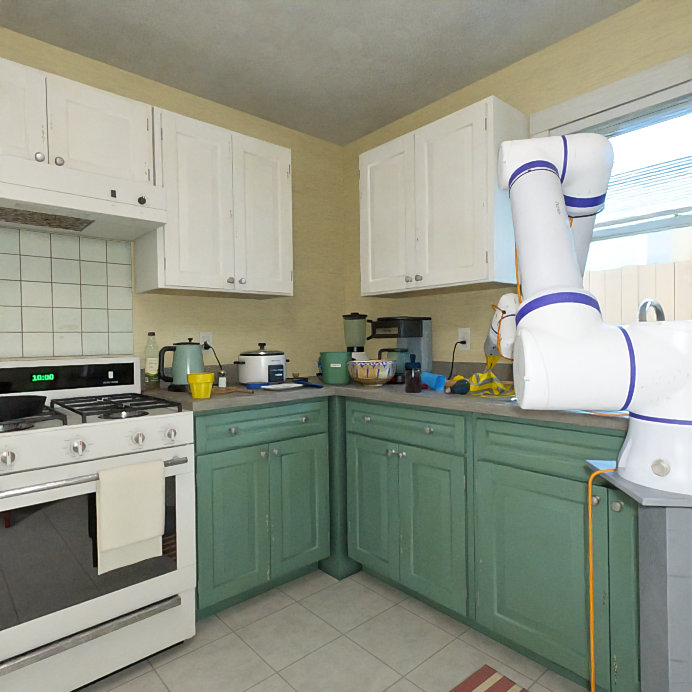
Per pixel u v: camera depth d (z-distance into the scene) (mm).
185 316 2391
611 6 1828
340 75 2260
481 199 1965
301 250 2870
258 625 1890
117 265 2172
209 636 1826
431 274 2167
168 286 2029
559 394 837
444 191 2105
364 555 2138
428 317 2453
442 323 2518
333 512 2245
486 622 1673
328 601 2053
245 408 1960
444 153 2101
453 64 2186
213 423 1845
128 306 2204
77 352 2065
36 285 1966
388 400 1957
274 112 2614
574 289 898
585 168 1155
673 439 799
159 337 2305
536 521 1527
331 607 2007
